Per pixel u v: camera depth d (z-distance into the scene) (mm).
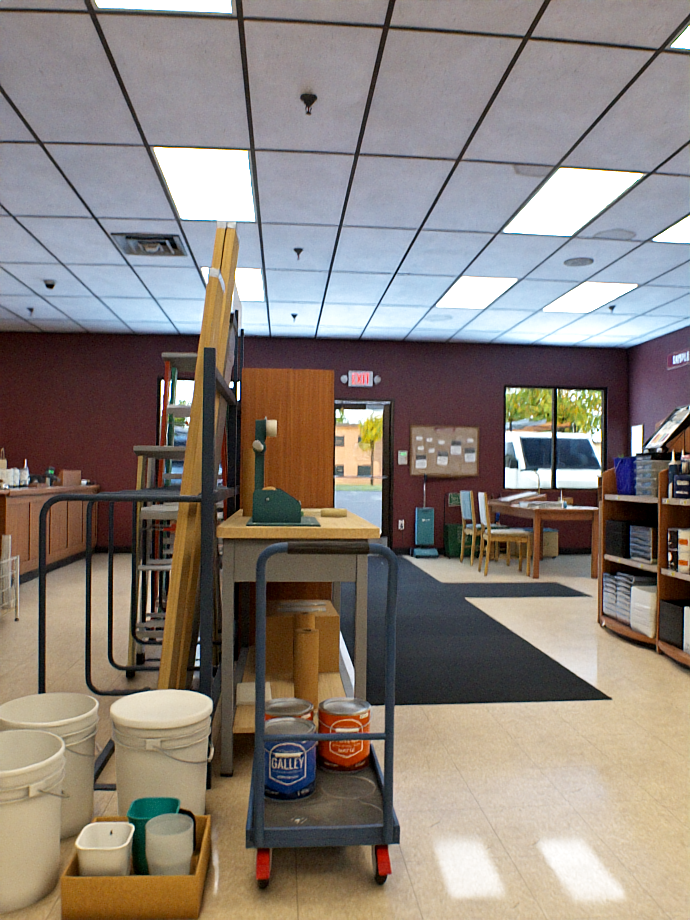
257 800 1766
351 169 4346
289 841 1796
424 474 9651
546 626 5166
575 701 3416
